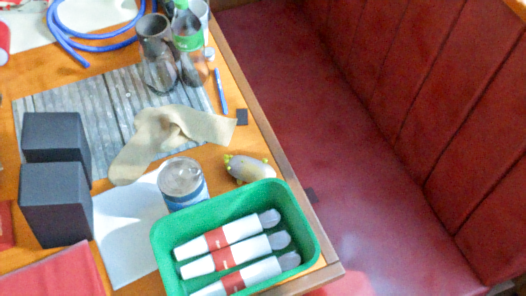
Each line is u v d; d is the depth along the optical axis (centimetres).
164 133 113.5
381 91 141.8
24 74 126.5
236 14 179.4
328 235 131.1
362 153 145.9
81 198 88.0
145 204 104.9
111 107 119.4
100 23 135.5
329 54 168.6
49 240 96.4
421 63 122.0
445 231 132.1
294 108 155.1
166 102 119.7
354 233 131.5
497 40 98.8
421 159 132.6
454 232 129.6
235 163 104.5
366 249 129.0
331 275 95.4
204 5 123.6
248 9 180.9
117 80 124.1
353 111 154.7
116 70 125.9
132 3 139.6
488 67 102.6
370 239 130.6
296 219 95.0
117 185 107.5
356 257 127.7
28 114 94.8
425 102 124.2
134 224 102.5
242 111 117.6
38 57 129.7
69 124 95.8
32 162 94.3
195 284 94.9
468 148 114.0
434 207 133.7
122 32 132.9
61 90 122.8
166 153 111.6
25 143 91.1
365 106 154.4
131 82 123.5
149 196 106.0
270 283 86.3
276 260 93.8
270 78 162.1
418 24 119.5
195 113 117.0
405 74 129.0
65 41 131.0
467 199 118.7
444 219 130.9
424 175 134.0
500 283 122.9
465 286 123.8
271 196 100.5
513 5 91.2
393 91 135.7
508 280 133.8
